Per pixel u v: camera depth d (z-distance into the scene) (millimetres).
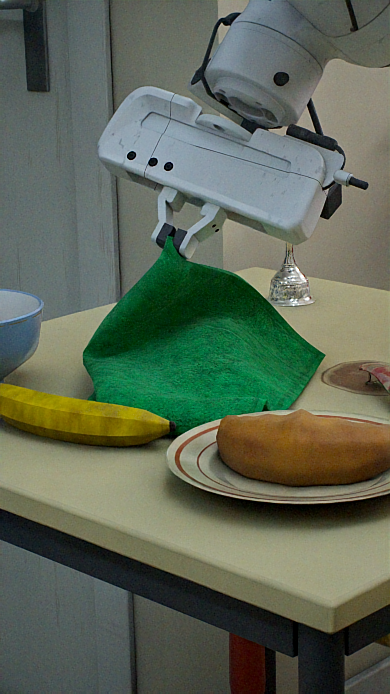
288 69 1258
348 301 1595
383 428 1087
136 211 1867
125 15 1808
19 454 1164
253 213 1238
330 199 1360
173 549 988
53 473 1122
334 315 1541
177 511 1044
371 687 2126
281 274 1589
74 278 1978
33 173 1991
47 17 1908
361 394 1287
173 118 1290
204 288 1319
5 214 2050
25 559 2185
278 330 1350
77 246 1961
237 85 1265
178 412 1182
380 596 932
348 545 981
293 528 1010
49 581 2156
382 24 1202
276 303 1586
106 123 1853
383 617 1010
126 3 1803
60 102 1925
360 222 1954
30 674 2237
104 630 2068
